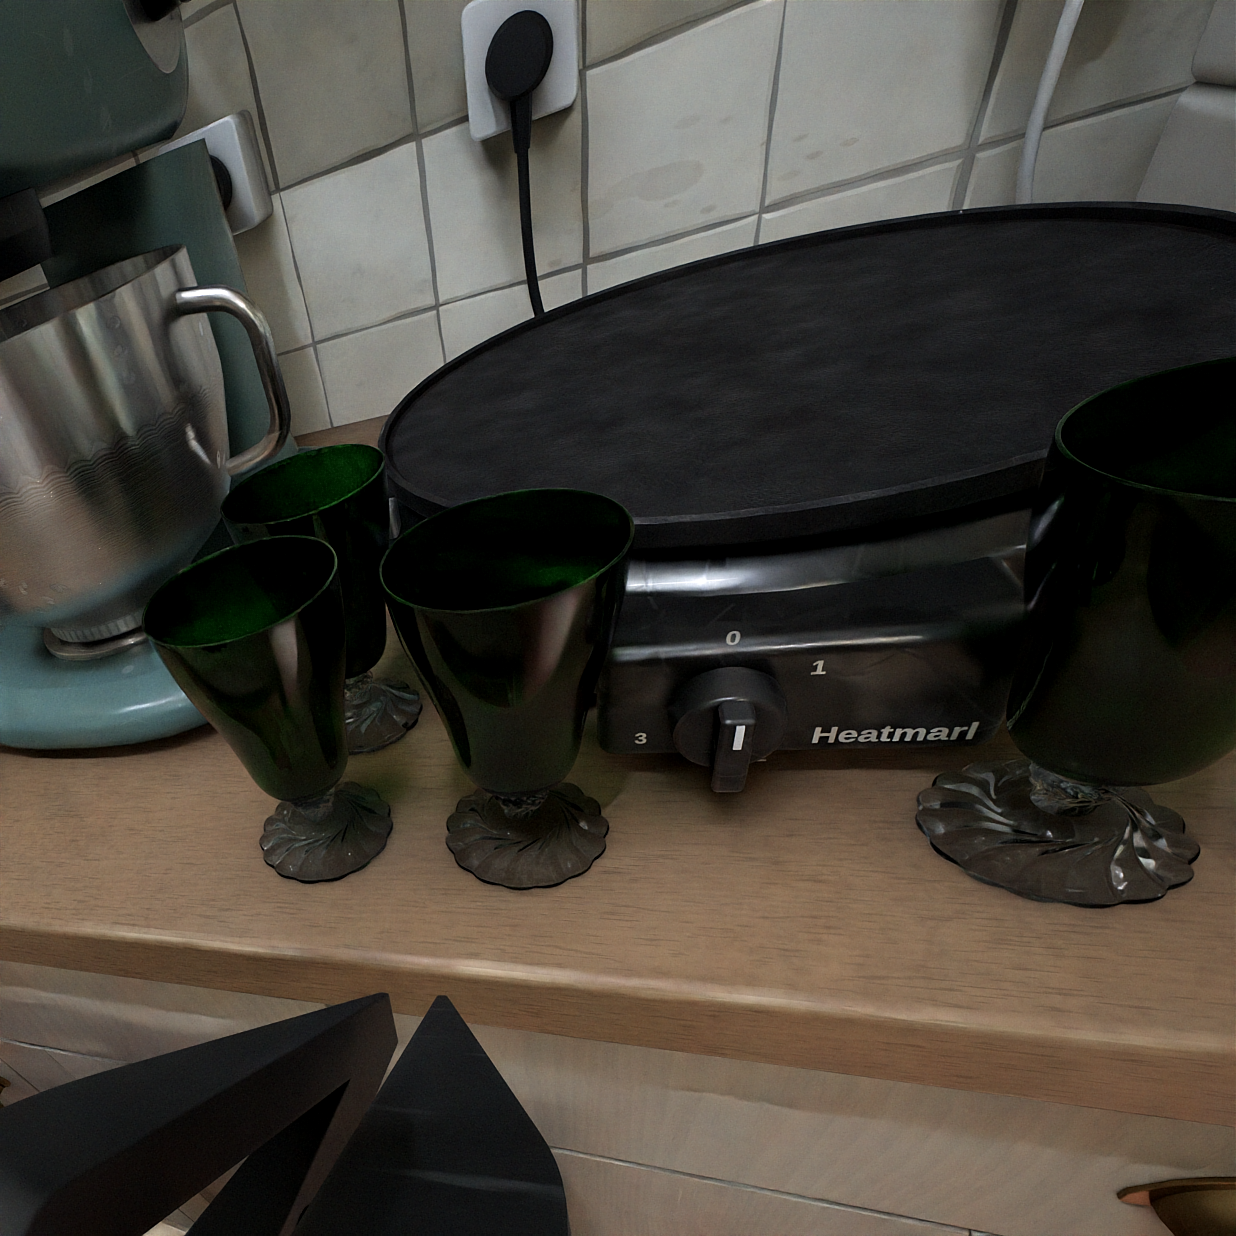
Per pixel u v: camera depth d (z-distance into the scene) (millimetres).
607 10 440
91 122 313
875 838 222
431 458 342
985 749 232
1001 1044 182
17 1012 475
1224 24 322
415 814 290
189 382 313
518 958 232
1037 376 232
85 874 329
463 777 296
